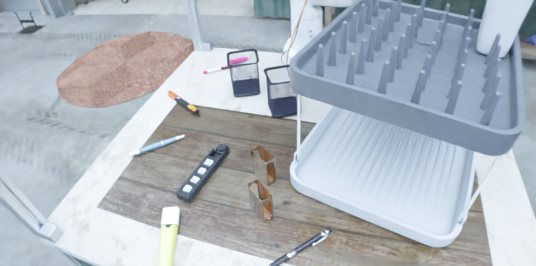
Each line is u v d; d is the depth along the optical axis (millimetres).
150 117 812
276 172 651
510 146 343
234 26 2985
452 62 504
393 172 601
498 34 451
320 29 816
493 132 331
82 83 2411
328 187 583
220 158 669
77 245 540
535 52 2071
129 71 2484
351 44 549
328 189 579
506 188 575
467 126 345
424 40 568
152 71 2451
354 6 621
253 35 2811
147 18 3339
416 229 491
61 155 1805
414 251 499
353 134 684
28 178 1673
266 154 609
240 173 654
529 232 501
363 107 413
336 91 421
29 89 2427
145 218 581
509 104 398
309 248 521
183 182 644
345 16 591
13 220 1456
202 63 1000
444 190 557
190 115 805
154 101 864
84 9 3846
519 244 487
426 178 583
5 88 2478
